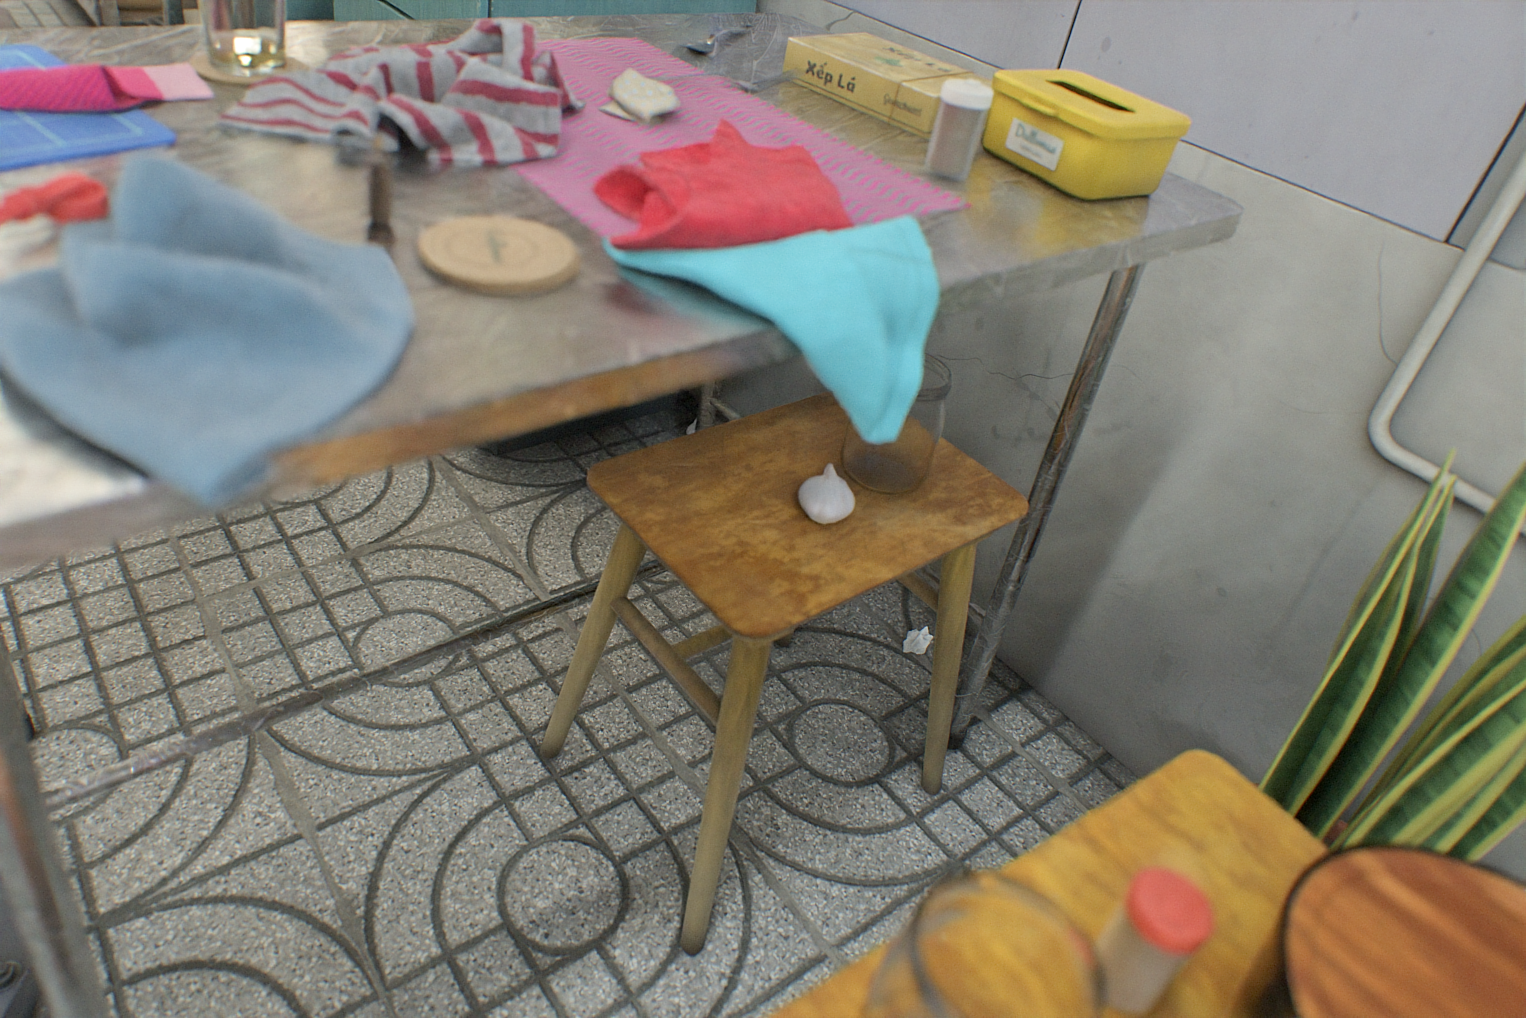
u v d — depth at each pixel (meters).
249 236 0.529
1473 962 0.490
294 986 0.971
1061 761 1.330
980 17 1.241
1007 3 1.207
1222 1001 0.553
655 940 1.058
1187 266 1.110
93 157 0.663
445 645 1.071
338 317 0.499
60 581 1.344
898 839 1.199
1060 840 0.624
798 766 1.266
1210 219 0.881
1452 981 0.480
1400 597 0.848
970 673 1.253
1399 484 0.992
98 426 0.413
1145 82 1.098
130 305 0.457
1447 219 0.910
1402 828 0.819
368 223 0.639
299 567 1.426
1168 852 0.627
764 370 1.743
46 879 0.546
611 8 1.375
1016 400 1.337
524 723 1.262
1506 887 0.525
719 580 0.880
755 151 0.820
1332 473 1.040
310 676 1.274
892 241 0.675
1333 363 1.014
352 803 1.139
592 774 1.215
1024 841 1.221
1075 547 1.317
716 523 0.943
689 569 0.886
